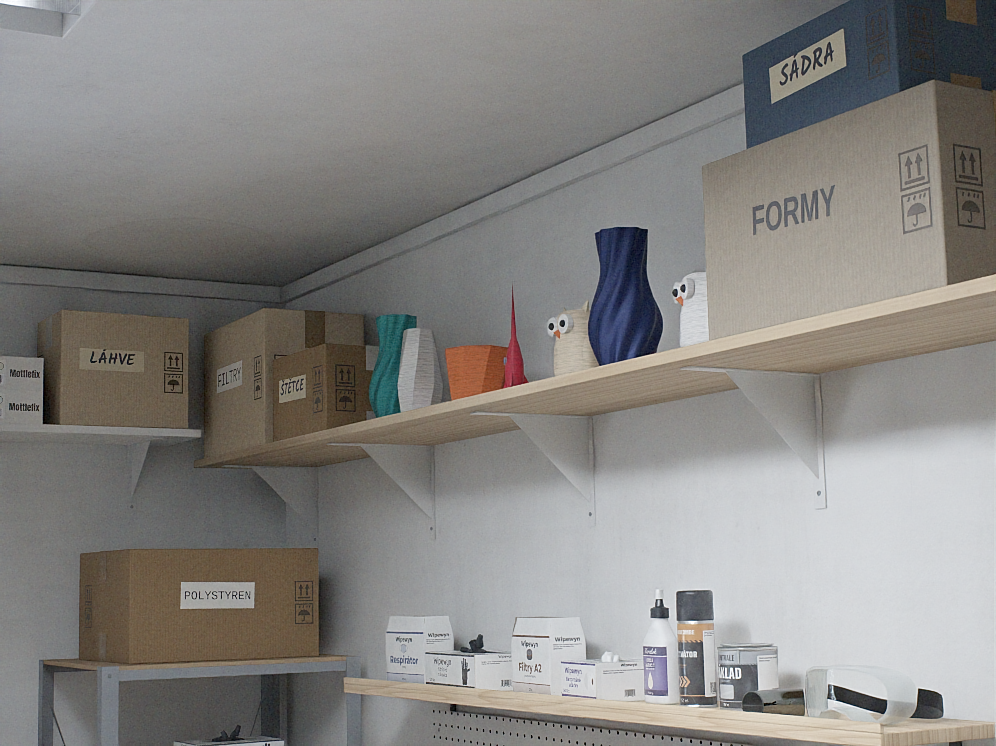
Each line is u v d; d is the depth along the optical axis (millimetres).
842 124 1921
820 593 2311
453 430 3052
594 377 2344
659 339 2417
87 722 3717
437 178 3057
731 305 2083
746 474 2469
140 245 3584
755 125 2097
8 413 3484
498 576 3106
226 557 3474
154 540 3853
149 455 3874
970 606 2063
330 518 3798
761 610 2422
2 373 3487
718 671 2291
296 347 3517
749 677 2245
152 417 3648
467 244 3280
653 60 2395
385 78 2453
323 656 3544
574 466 2826
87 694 3725
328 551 3799
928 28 1884
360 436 3131
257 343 3517
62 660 3600
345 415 3232
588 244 2888
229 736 3884
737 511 2484
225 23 2199
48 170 2936
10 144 2762
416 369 2985
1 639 3643
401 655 3147
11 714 3633
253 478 4001
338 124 2689
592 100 2587
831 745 2274
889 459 2204
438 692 2857
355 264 3699
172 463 3901
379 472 3582
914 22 1875
